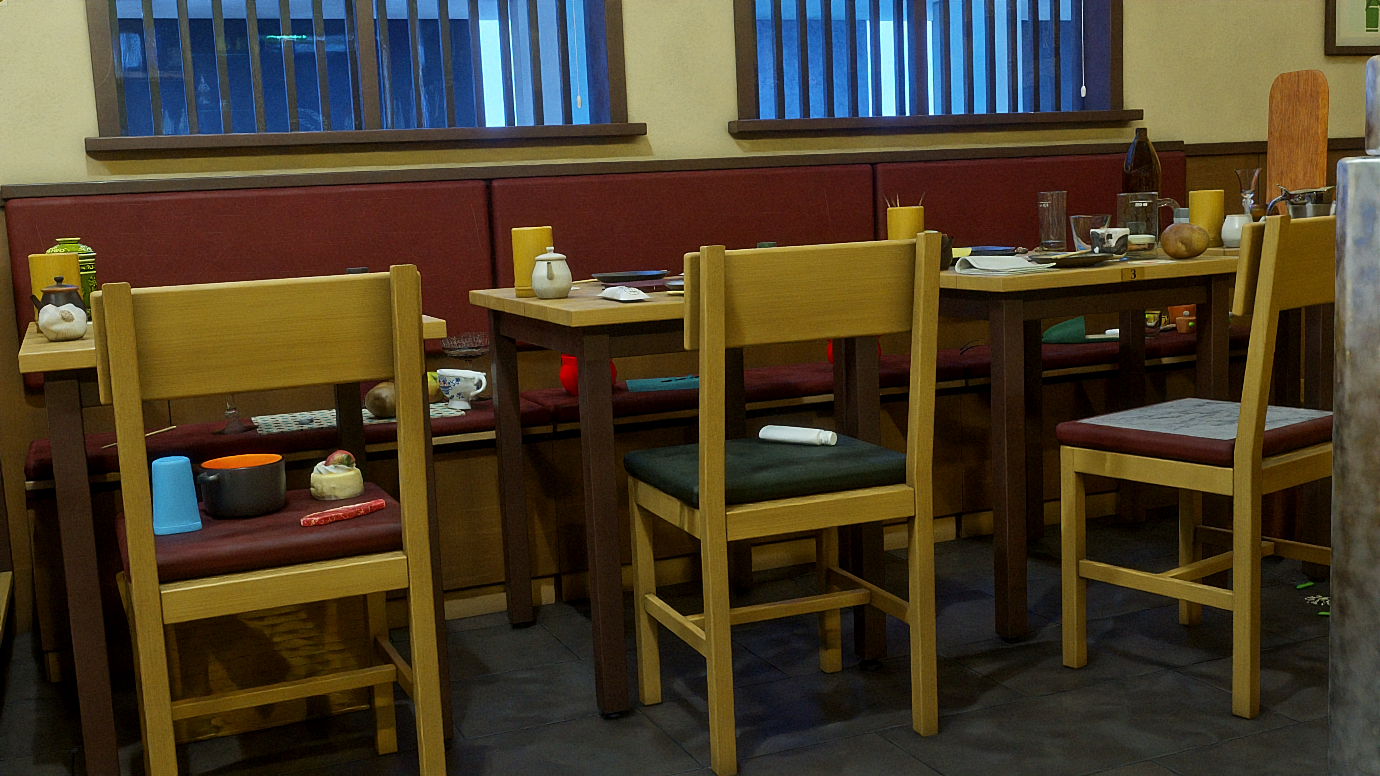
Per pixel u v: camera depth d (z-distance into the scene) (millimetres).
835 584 2556
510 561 2945
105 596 2769
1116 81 4051
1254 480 2247
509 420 2911
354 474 2169
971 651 2694
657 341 2393
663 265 3537
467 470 3020
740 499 2169
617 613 2407
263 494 2052
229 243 3138
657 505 2322
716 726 2159
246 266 3157
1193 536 2749
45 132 3019
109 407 3128
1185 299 2818
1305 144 3476
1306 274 2295
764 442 2471
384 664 2304
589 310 2296
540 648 2835
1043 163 3937
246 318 1833
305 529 1964
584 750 2301
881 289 2176
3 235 3010
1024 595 2718
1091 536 3508
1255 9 4226
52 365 1993
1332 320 2953
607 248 3476
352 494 2163
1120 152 4058
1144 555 3311
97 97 3041
